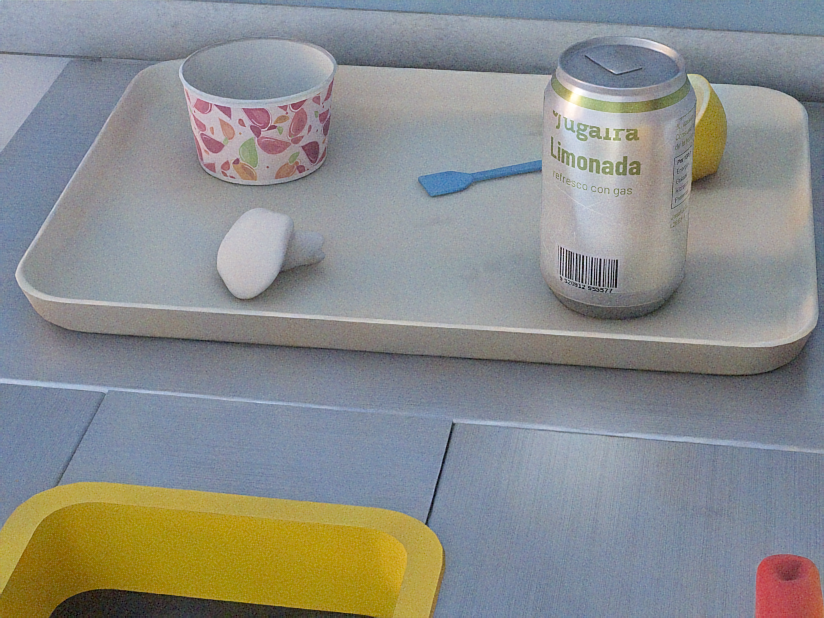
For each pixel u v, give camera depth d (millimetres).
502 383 869
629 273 884
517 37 1114
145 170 1036
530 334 866
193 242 972
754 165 1034
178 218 992
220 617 914
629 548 771
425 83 1093
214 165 1022
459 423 844
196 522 792
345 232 978
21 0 1154
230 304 922
